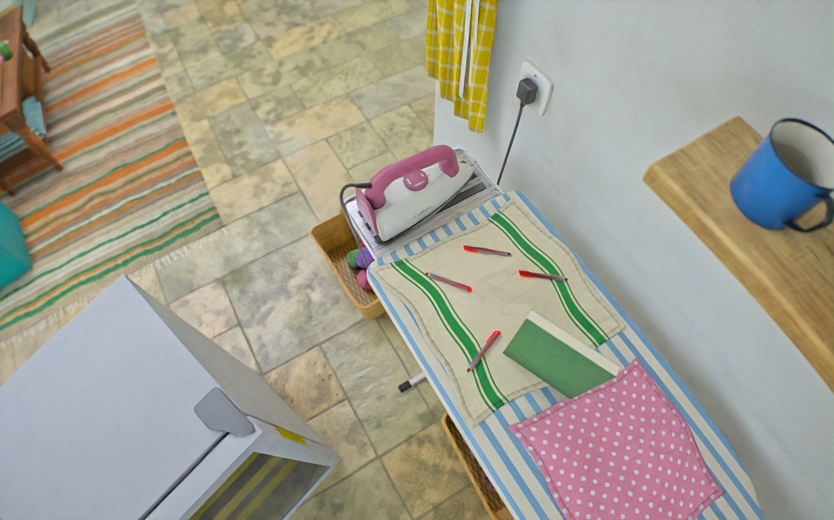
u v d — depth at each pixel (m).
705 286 0.677
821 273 0.396
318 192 1.983
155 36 2.541
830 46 0.367
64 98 2.285
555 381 0.695
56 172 2.028
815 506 0.629
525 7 0.735
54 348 0.762
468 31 0.832
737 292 0.624
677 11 0.503
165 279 1.768
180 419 0.714
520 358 0.715
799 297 0.383
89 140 2.126
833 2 0.340
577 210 0.889
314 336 1.667
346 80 2.334
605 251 0.870
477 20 0.788
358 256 1.681
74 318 0.792
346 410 1.542
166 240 1.849
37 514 0.623
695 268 0.680
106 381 0.738
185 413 0.719
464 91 0.981
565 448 0.681
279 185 2.000
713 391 0.765
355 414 1.538
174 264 1.801
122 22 2.619
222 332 1.669
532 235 0.864
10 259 1.661
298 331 1.675
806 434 0.603
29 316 1.667
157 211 1.918
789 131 0.397
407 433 1.509
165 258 1.814
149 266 1.795
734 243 0.410
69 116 2.214
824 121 0.411
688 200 0.435
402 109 2.237
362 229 0.888
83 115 2.214
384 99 2.269
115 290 0.822
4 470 0.650
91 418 0.707
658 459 0.671
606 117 0.700
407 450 1.483
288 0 2.699
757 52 0.442
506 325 0.776
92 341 0.772
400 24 2.576
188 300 1.726
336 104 2.247
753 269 0.399
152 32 2.561
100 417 0.708
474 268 0.828
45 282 1.742
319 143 2.121
